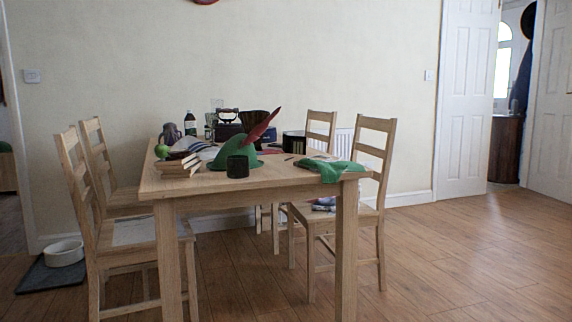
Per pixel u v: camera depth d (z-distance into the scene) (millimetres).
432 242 2607
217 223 2873
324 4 2869
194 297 1646
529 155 3904
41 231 2502
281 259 2379
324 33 2909
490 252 2438
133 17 2463
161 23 2523
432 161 3460
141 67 2529
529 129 3881
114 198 2192
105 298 1959
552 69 3547
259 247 2565
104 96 2486
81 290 2041
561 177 3480
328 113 2511
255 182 1313
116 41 2454
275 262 2339
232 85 2747
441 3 3204
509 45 4728
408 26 3138
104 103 2493
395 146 3300
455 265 2267
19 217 3256
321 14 2875
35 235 2478
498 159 4161
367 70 3084
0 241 2734
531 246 2520
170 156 1390
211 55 2663
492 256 2380
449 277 2125
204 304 1891
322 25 2893
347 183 1481
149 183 1300
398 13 3087
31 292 2022
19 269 2295
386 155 1854
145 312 1829
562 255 2381
